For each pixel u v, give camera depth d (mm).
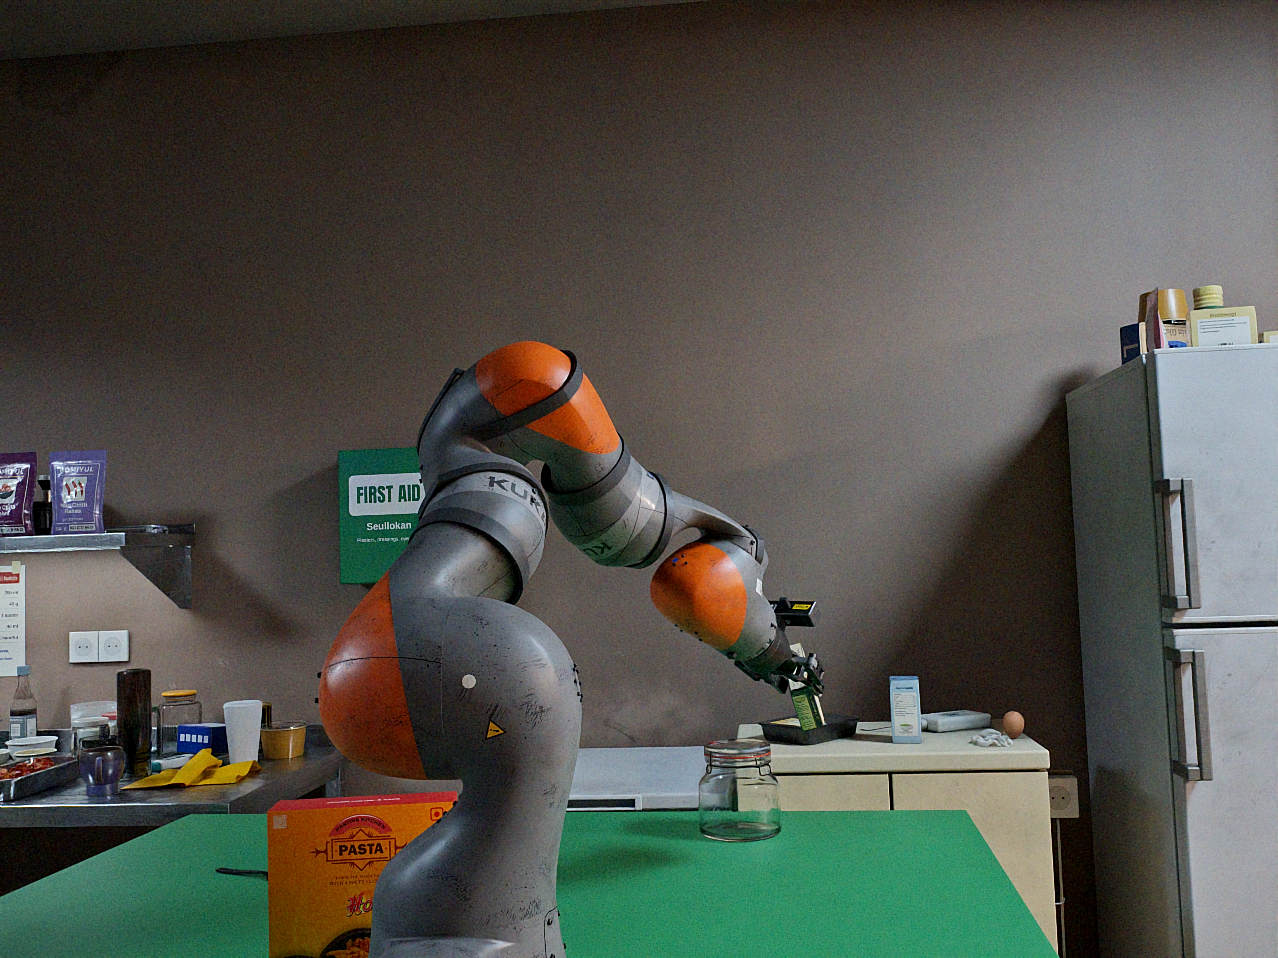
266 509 3138
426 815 1340
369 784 3062
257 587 3128
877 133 3026
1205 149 2935
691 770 2587
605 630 3021
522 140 3126
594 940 1474
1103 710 2680
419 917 1002
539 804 1030
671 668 2996
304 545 3121
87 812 2389
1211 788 2179
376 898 1047
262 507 3140
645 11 3112
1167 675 2238
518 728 1019
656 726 2991
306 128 3194
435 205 3141
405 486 2958
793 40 3065
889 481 2967
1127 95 2964
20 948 1524
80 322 3229
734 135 3066
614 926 1527
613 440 1411
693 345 3042
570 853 1911
